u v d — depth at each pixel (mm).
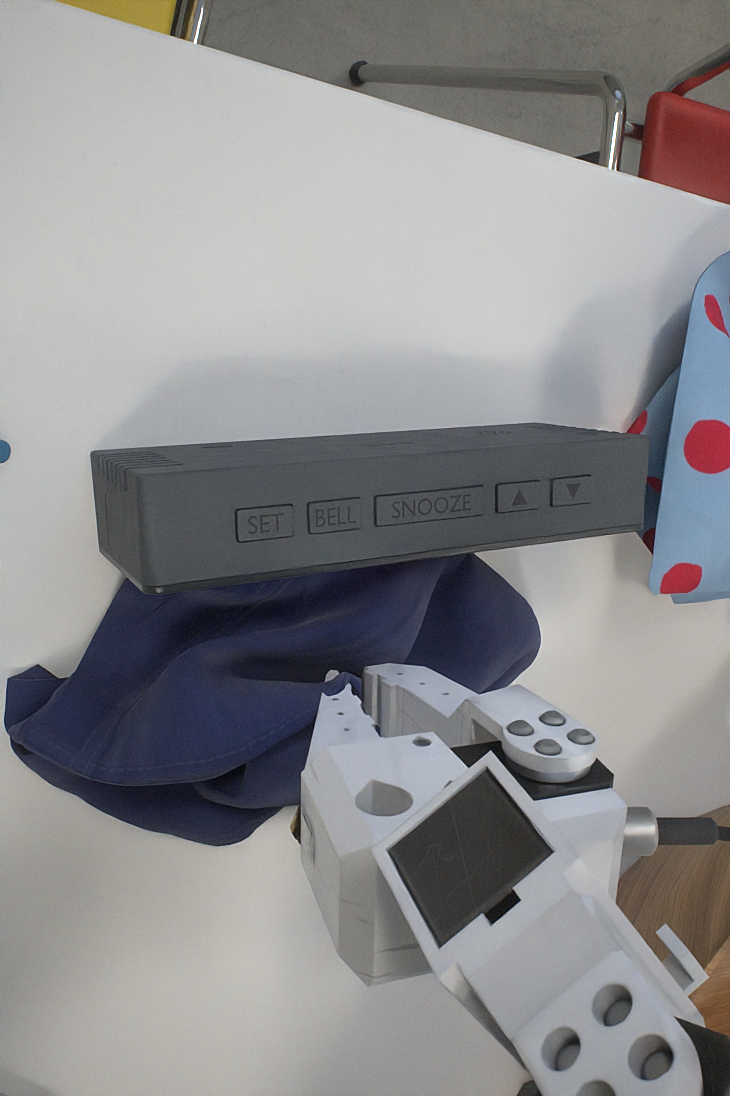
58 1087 314
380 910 193
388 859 182
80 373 278
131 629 284
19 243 264
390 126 308
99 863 307
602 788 219
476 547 277
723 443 331
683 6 1246
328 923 207
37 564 282
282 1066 354
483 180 327
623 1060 135
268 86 288
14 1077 307
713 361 331
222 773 256
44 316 271
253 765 274
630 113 1238
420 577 291
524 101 1164
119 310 280
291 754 275
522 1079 412
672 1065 132
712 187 752
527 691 245
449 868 172
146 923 318
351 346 315
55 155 265
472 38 1117
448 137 318
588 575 380
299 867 342
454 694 266
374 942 195
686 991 191
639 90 1238
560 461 285
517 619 334
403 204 315
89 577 289
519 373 348
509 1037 148
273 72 288
